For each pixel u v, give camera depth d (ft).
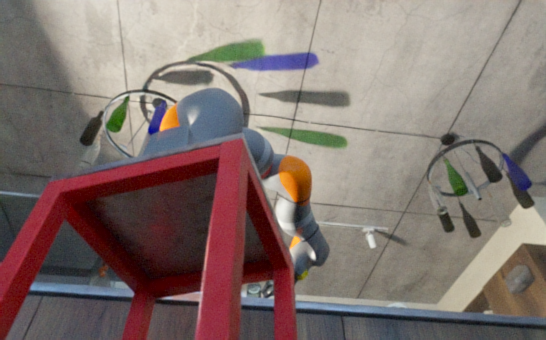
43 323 3.765
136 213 2.642
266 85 9.510
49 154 10.829
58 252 13.727
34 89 9.497
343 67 9.224
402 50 8.965
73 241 13.338
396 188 11.879
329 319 4.249
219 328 1.426
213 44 8.810
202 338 1.415
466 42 8.860
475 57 9.103
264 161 4.102
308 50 8.934
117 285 14.865
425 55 9.053
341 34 8.698
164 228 2.748
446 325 4.414
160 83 9.436
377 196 12.096
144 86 9.483
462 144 9.156
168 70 9.214
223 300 1.505
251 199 2.398
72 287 4.000
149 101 9.760
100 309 3.947
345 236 13.358
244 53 8.961
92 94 9.609
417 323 4.376
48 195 2.331
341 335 4.138
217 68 9.197
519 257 10.787
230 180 1.996
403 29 8.643
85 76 9.287
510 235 12.637
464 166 11.329
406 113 10.098
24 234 2.123
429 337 4.275
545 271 10.111
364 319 4.313
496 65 9.244
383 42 8.833
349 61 9.126
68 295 3.988
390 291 15.687
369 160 11.130
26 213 12.388
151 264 3.026
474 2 8.280
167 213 2.646
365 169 11.353
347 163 11.193
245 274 2.943
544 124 10.387
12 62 9.030
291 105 9.893
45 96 9.628
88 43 8.756
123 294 4.029
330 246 13.711
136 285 3.001
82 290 3.993
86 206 2.556
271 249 2.729
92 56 8.960
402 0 8.233
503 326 4.551
